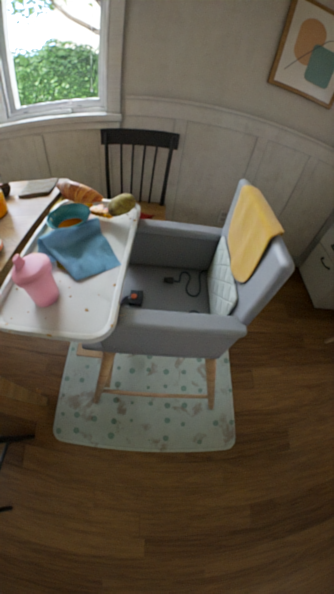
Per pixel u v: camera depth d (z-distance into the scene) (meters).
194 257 0.693
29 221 0.541
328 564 0.449
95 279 0.429
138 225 0.578
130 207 0.534
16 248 0.475
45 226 0.503
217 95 0.744
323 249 1.345
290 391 1.087
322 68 0.515
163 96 0.758
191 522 0.650
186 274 0.729
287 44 0.464
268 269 0.326
